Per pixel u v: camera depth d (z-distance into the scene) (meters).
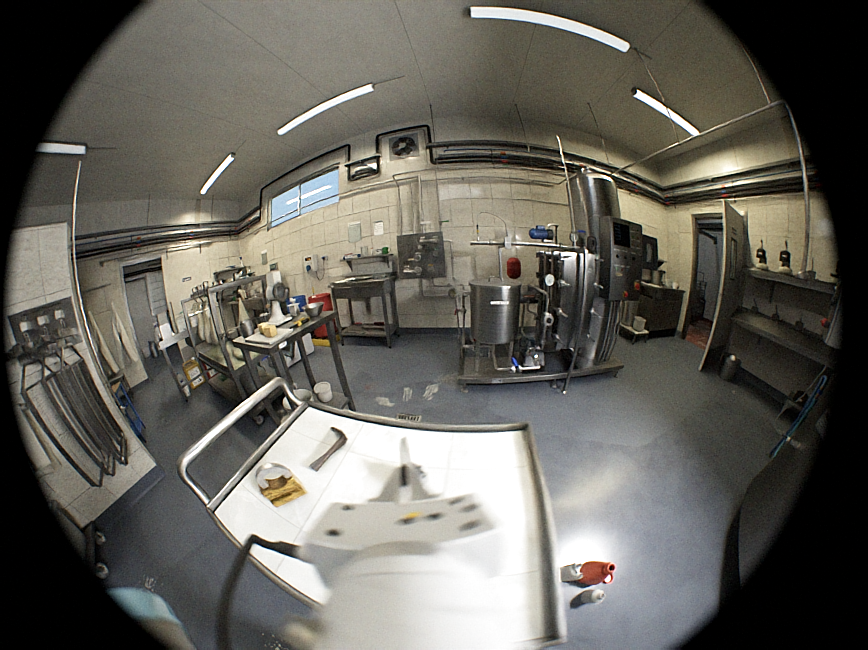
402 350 2.603
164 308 2.435
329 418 0.424
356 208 2.686
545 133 1.761
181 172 0.878
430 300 2.891
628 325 2.038
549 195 2.107
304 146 2.147
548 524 0.130
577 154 1.668
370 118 1.885
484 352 2.370
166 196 0.986
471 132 2.030
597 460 0.682
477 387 1.734
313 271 3.126
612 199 1.054
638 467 0.452
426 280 2.819
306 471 0.262
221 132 0.841
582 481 0.602
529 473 0.245
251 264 3.422
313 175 2.650
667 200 1.227
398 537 0.051
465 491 0.238
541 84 0.925
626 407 0.952
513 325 1.477
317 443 0.340
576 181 1.246
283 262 3.209
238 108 0.679
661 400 0.775
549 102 1.200
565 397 1.352
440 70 1.011
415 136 2.187
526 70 0.781
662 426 0.567
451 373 2.008
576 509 0.458
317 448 0.326
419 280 2.838
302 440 0.340
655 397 0.849
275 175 2.705
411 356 2.430
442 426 0.385
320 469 0.274
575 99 0.937
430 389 1.778
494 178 2.214
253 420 1.193
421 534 0.054
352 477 0.269
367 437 0.373
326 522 0.056
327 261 3.022
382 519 0.067
